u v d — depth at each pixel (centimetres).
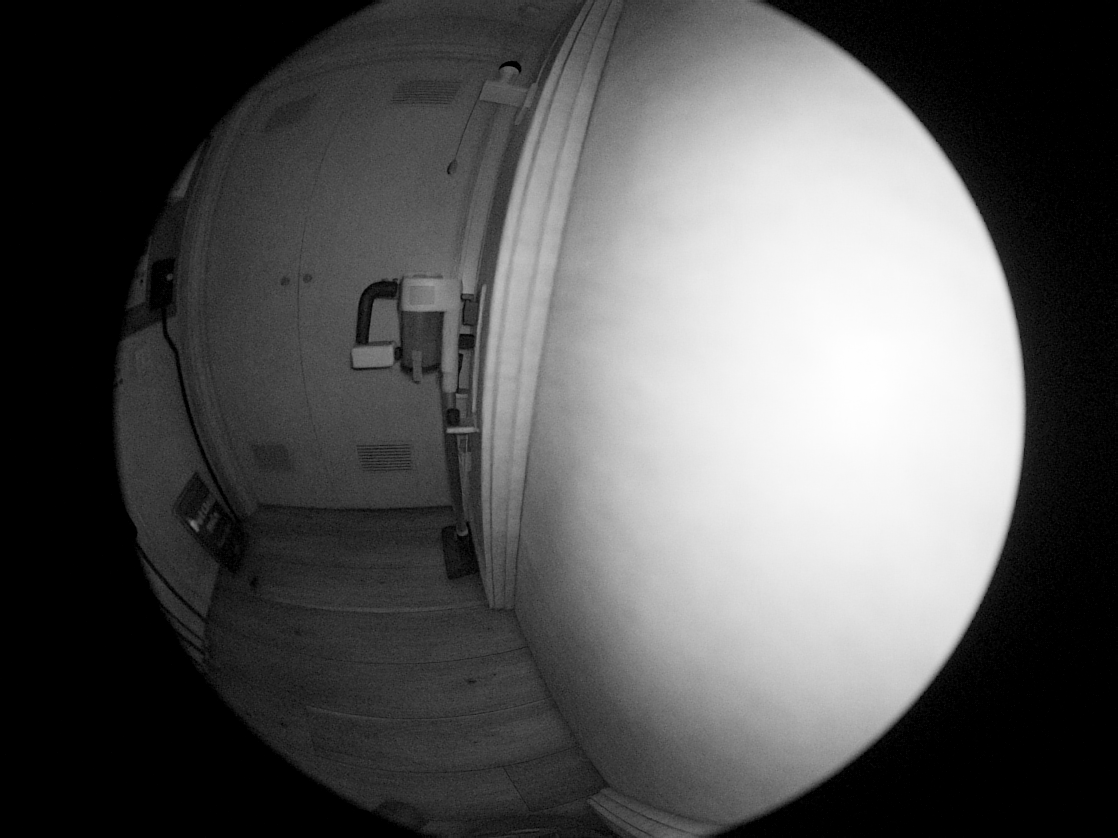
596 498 26.4
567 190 28.7
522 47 25.7
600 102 20.1
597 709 24.1
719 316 13.4
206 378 31.7
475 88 38.2
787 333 9.7
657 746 11.3
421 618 60.5
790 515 9.4
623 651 20.6
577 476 30.1
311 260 47.8
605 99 19.0
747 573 11.0
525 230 30.5
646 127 14.9
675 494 16.9
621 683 20.0
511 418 43.0
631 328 20.9
